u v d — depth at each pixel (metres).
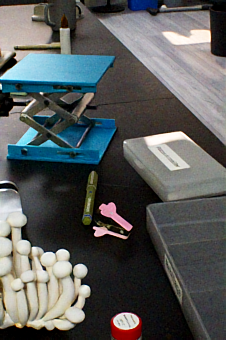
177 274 0.625
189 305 0.589
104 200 0.845
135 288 0.664
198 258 0.694
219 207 0.776
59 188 0.881
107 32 1.754
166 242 0.740
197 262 0.696
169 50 4.440
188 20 5.335
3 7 2.131
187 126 1.086
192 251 0.688
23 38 1.712
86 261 0.712
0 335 0.600
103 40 1.670
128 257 0.718
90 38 1.694
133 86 1.299
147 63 4.146
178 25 5.168
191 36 4.807
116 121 1.116
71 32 1.764
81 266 0.581
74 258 0.719
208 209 0.774
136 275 0.685
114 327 0.547
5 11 2.066
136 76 1.363
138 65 1.442
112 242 0.748
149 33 4.931
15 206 0.800
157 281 0.674
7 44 1.654
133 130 1.075
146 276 0.683
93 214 0.811
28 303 0.601
